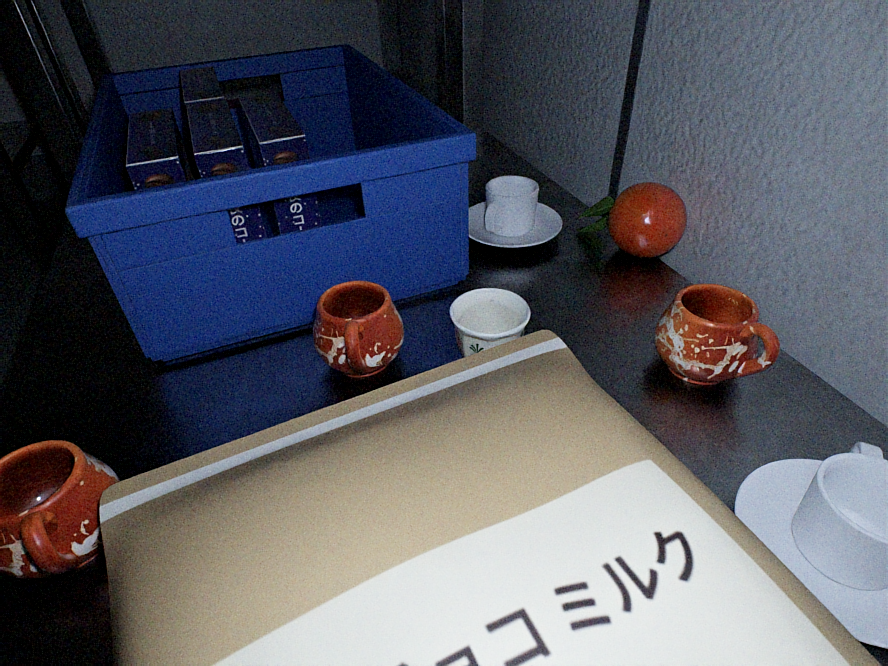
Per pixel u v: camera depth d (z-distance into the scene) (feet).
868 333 1.431
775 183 1.577
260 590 0.698
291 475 0.881
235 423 1.438
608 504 0.741
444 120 1.654
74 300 1.918
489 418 0.948
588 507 0.742
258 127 1.635
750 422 1.376
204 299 1.554
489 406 0.986
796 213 1.539
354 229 1.611
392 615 0.634
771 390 1.459
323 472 0.867
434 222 1.703
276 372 1.587
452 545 0.703
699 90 1.749
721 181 1.756
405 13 4.152
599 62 2.175
